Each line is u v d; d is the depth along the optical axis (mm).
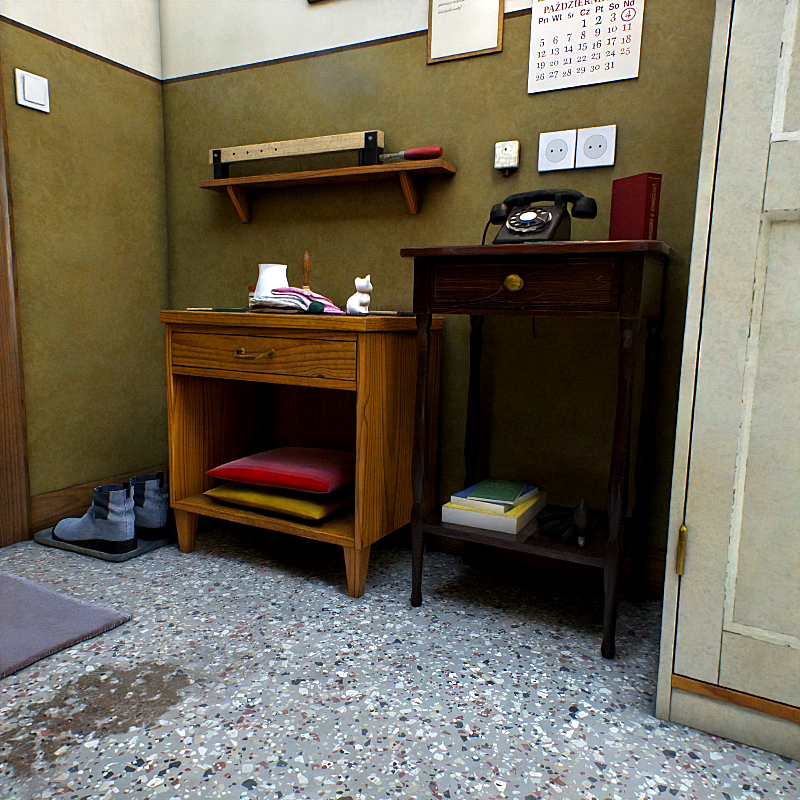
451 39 1616
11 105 1699
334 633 1322
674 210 1429
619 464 1198
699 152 1395
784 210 918
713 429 989
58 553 1717
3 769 935
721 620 1014
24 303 1764
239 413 1883
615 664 1236
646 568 1523
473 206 1642
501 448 1677
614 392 1529
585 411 1565
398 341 1504
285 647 1265
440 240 1694
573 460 1592
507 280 1221
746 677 1007
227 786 904
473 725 1044
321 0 1782
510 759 969
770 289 943
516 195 1447
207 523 1914
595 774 944
